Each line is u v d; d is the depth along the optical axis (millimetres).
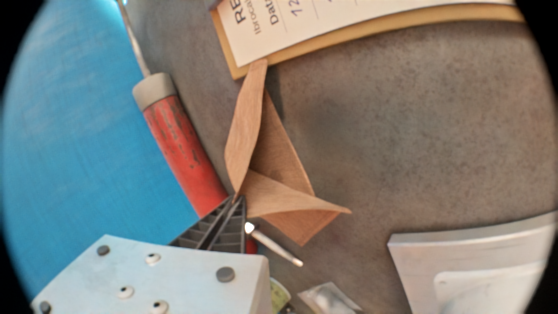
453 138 100
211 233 123
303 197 180
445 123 100
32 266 184
